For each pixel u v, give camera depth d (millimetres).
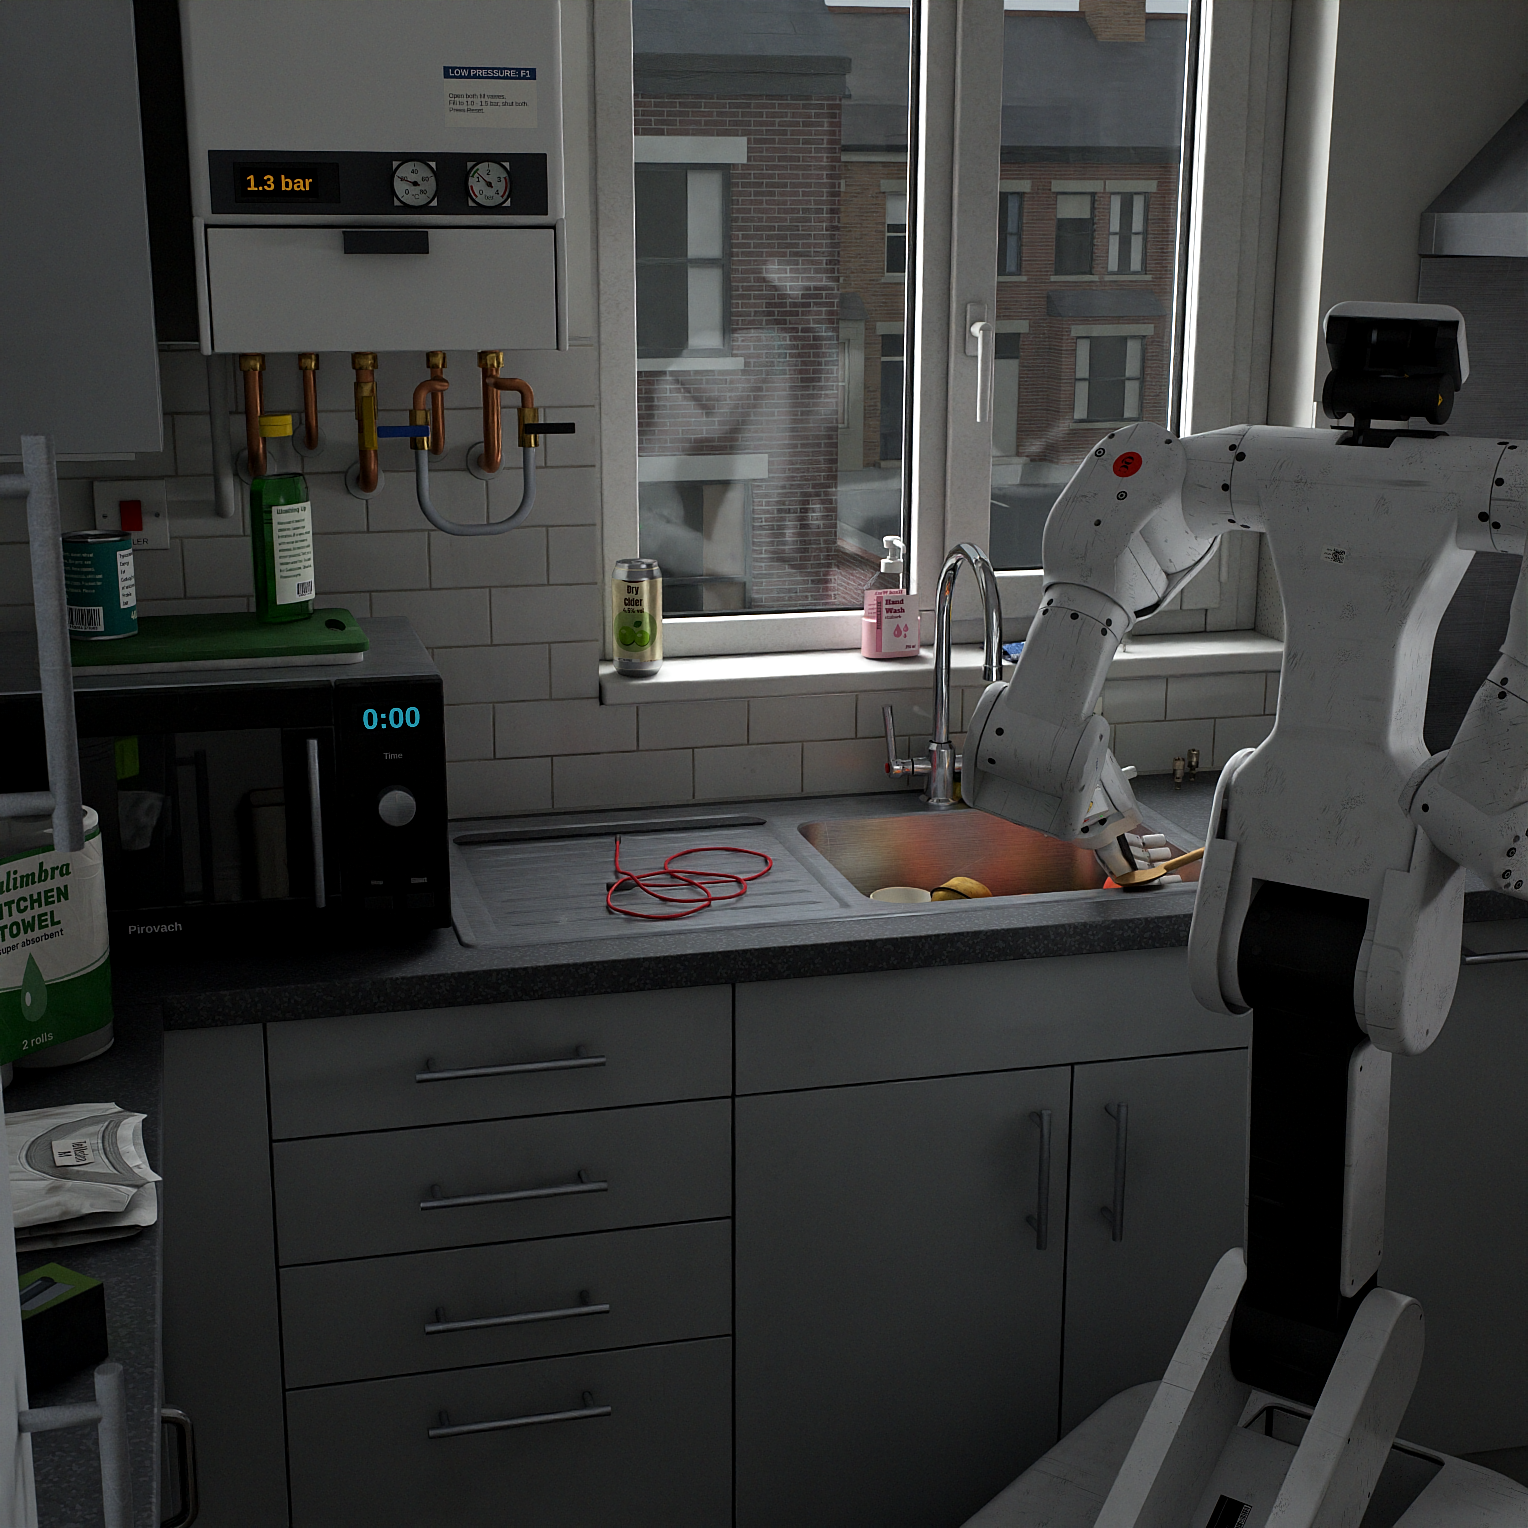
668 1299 2510
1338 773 2099
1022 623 3181
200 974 2308
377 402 2681
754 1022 2455
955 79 2964
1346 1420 2157
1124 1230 2636
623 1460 2545
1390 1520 2460
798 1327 2560
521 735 2903
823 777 3020
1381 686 2068
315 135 2389
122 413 2380
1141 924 2499
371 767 2347
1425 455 2039
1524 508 1977
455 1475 2497
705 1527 2592
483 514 2822
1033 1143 2578
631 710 2931
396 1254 2421
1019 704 2169
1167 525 2176
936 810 2936
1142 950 2553
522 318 2488
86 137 2307
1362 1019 2105
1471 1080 2706
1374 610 2066
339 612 2594
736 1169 2493
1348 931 2102
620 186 2898
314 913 2370
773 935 2434
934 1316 2600
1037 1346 2645
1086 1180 2607
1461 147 3040
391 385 2756
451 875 2645
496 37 2411
